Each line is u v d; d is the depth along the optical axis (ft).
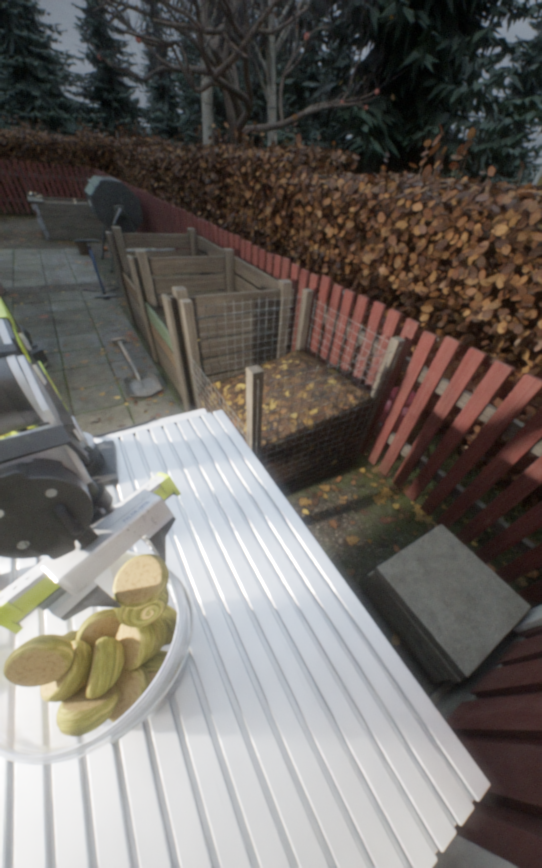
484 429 4.154
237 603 1.709
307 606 1.733
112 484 2.223
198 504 2.212
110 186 13.069
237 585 1.818
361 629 1.673
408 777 1.274
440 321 6.177
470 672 3.314
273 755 1.283
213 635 1.583
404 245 6.329
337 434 5.349
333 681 1.489
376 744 1.366
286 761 1.300
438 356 4.369
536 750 1.837
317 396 5.177
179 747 1.274
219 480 2.346
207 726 1.331
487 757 2.100
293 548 1.987
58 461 0.721
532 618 3.691
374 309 5.056
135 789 1.179
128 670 1.226
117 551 0.766
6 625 0.800
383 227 6.591
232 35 8.817
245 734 1.349
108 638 1.185
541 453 3.719
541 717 2.084
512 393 3.709
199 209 14.032
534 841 1.359
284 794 1.206
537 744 1.991
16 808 1.119
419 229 5.852
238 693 1.421
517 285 4.976
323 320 6.339
